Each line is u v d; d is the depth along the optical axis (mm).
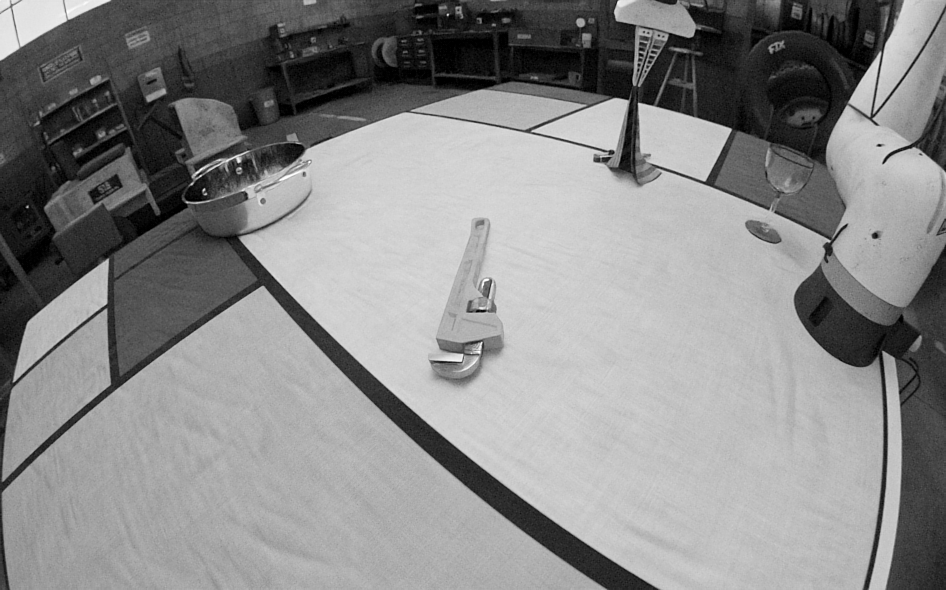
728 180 622
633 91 543
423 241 510
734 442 248
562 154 726
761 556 170
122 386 337
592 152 731
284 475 266
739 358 312
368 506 247
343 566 211
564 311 387
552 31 3604
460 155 752
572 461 263
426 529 232
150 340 398
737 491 216
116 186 1999
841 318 272
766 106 1418
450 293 394
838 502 174
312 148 917
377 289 439
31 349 394
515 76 4651
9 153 2112
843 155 276
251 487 256
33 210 2332
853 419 225
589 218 526
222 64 4164
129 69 3114
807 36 1009
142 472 255
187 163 2327
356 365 354
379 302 421
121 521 211
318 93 5165
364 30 5633
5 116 1851
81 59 2463
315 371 351
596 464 258
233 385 340
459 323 357
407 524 236
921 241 162
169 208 2445
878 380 244
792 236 465
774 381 283
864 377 254
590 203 560
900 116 199
